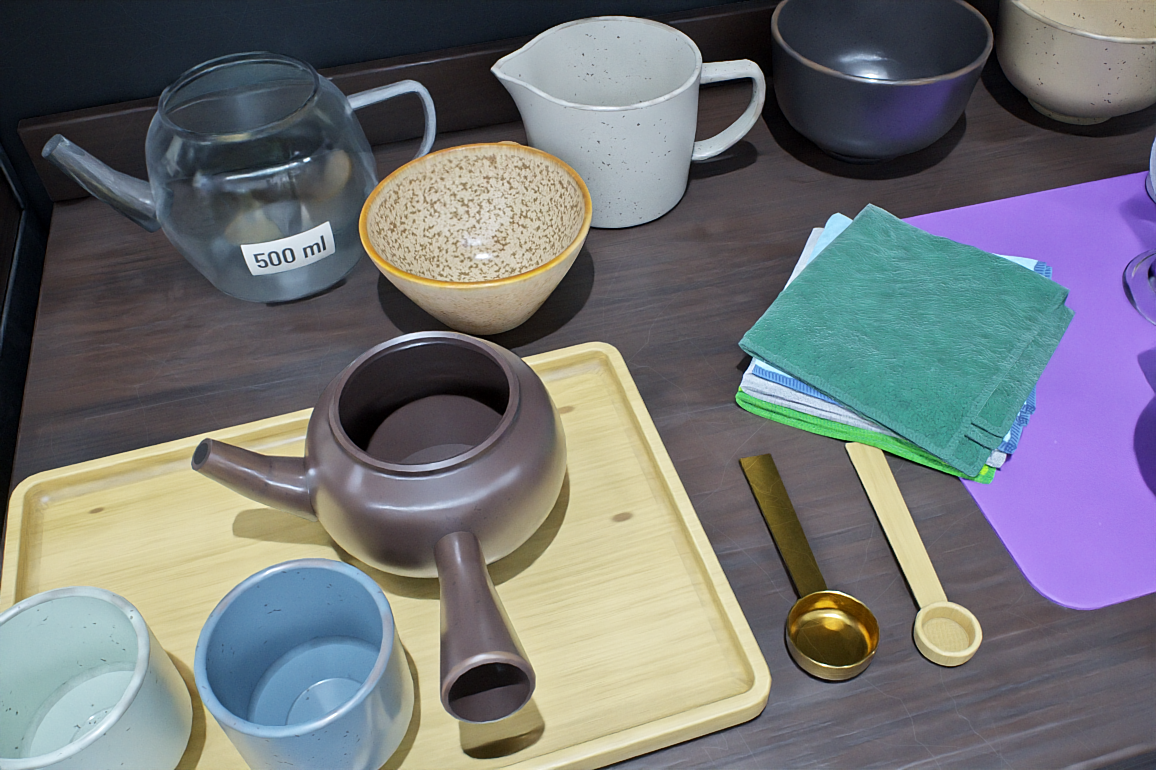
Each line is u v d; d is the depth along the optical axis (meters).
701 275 0.528
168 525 0.422
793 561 0.398
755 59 0.648
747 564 0.407
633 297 0.518
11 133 0.570
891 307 0.466
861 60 0.621
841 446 0.447
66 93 0.562
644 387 0.475
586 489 0.428
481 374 0.430
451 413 0.439
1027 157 0.591
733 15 0.621
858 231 0.492
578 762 0.339
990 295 0.469
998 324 0.456
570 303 0.517
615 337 0.499
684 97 0.509
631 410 0.448
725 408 0.465
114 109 0.566
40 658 0.339
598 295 0.520
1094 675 0.369
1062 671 0.371
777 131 0.617
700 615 0.385
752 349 0.457
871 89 0.520
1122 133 0.605
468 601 0.322
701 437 0.453
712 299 0.515
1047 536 0.409
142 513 0.427
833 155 0.595
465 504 0.353
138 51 0.556
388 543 0.358
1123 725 0.356
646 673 0.370
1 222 0.550
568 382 0.471
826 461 0.442
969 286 0.474
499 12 0.596
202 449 0.365
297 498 0.380
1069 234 0.539
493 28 0.602
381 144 0.621
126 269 0.547
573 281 0.528
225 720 0.295
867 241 0.490
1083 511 0.417
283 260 0.488
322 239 0.491
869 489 0.425
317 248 0.493
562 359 0.470
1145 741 0.352
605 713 0.360
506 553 0.376
